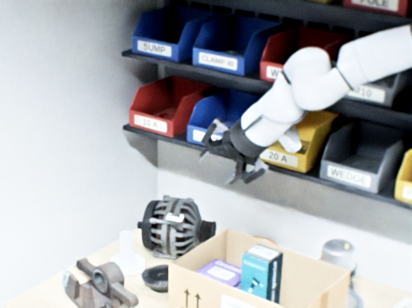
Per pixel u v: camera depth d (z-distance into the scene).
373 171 1.765
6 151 1.808
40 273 2.000
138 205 2.244
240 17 1.924
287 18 1.855
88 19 1.902
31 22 1.765
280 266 1.685
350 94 1.637
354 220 1.940
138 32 1.946
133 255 2.005
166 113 2.099
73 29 1.872
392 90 1.575
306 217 2.022
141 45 1.925
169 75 2.121
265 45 1.821
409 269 1.888
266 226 2.107
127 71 2.062
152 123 1.983
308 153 1.758
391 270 1.920
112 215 2.165
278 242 2.100
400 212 1.856
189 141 1.932
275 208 2.071
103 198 2.118
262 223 2.112
